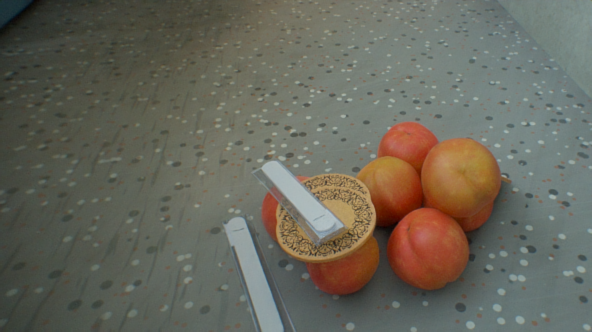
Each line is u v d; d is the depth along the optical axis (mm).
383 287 536
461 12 1153
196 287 537
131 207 635
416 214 518
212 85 882
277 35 1051
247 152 726
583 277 548
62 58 960
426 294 529
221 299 524
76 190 661
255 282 533
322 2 1203
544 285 539
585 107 825
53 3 1177
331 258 452
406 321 503
